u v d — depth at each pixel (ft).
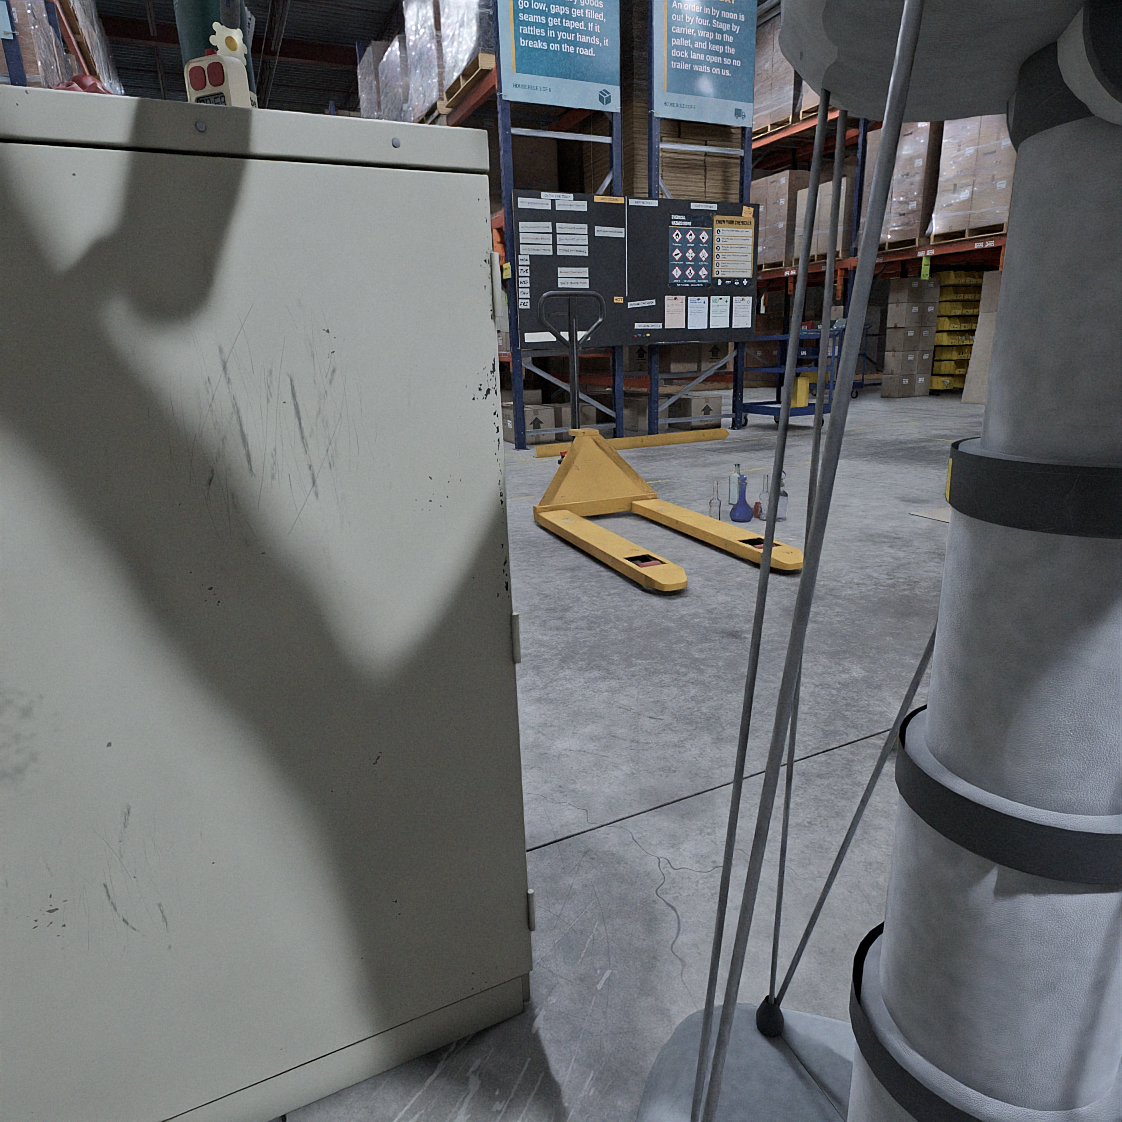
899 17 1.006
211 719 2.336
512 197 18.953
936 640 1.431
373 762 2.616
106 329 1.967
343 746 2.551
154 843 2.355
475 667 2.698
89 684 2.160
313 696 2.461
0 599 2.014
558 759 5.209
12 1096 2.358
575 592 8.717
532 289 19.746
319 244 2.136
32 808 2.176
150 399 2.050
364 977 2.821
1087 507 1.106
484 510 2.561
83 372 1.968
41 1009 2.330
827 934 3.605
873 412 27.907
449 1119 2.799
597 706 5.953
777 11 36.488
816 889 3.901
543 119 22.461
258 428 2.187
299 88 51.128
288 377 2.188
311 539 2.332
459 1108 2.838
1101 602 1.143
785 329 43.508
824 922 3.680
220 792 2.406
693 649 6.992
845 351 0.938
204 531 2.192
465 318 2.370
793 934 3.612
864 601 8.103
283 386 2.188
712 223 21.583
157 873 2.383
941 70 1.176
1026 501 1.159
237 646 2.315
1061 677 1.196
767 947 3.540
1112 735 1.199
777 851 4.200
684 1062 2.367
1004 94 1.293
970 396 30.002
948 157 29.024
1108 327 1.075
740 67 20.940
